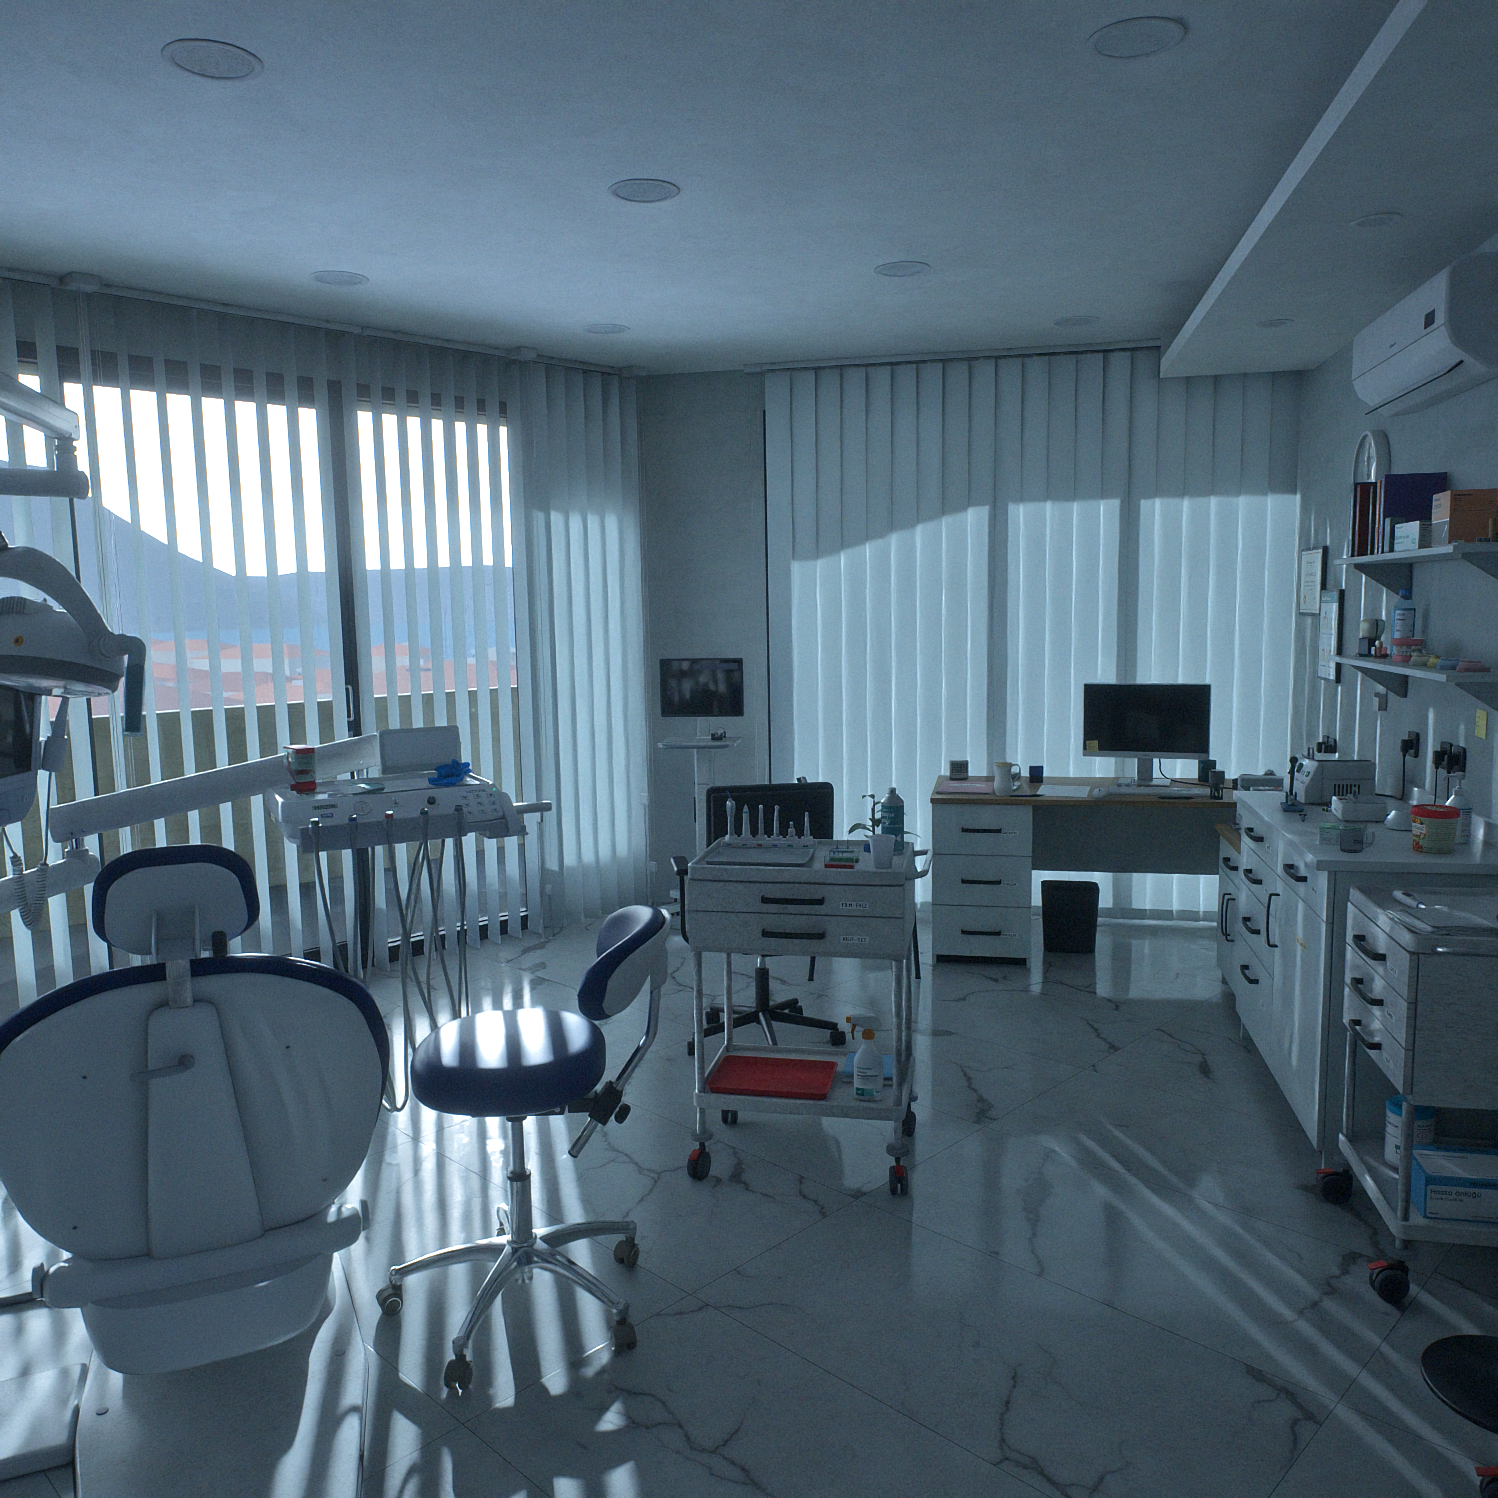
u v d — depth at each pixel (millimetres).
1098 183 3411
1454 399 3574
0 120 2840
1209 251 4104
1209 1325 2610
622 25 2433
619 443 5905
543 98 2774
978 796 5127
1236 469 5488
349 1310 2667
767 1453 2242
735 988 4967
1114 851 5594
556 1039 2617
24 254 3889
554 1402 2397
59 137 2947
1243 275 3661
